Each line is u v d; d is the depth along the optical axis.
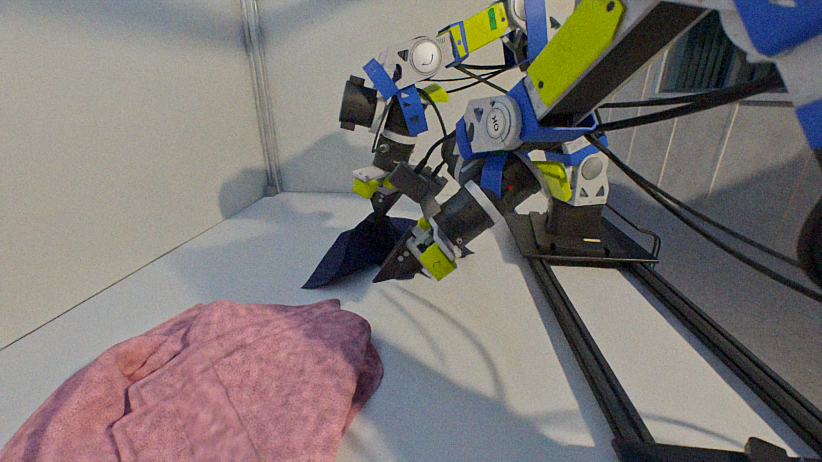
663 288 0.469
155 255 0.613
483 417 0.310
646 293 0.495
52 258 0.449
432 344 0.400
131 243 0.564
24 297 0.420
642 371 0.358
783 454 0.240
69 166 0.466
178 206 0.662
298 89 0.923
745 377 0.339
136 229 0.572
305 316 0.388
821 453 0.271
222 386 0.296
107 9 0.511
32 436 0.293
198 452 0.266
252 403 0.289
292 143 0.978
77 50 0.471
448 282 0.529
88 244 0.495
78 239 0.481
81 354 0.391
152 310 0.469
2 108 0.393
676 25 0.222
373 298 0.491
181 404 0.290
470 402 0.325
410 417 0.310
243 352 0.319
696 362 0.369
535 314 0.451
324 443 0.259
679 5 0.205
